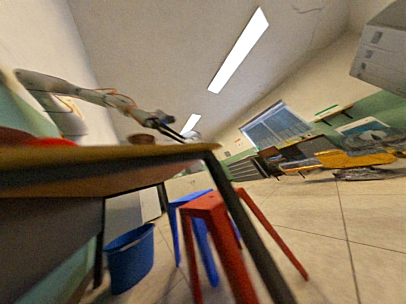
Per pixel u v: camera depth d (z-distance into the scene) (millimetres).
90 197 621
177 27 1073
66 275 473
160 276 537
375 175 853
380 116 1484
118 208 971
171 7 943
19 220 254
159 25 1025
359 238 428
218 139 4394
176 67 1434
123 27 973
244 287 239
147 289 485
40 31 493
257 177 2452
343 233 471
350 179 954
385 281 291
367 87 1543
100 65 1185
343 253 391
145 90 1622
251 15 1147
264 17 1178
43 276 295
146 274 575
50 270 318
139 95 1673
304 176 1579
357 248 394
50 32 562
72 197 459
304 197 919
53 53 565
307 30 1462
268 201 1063
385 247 371
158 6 918
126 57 1183
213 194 553
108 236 840
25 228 265
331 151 1060
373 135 917
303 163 1232
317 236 496
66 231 401
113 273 532
